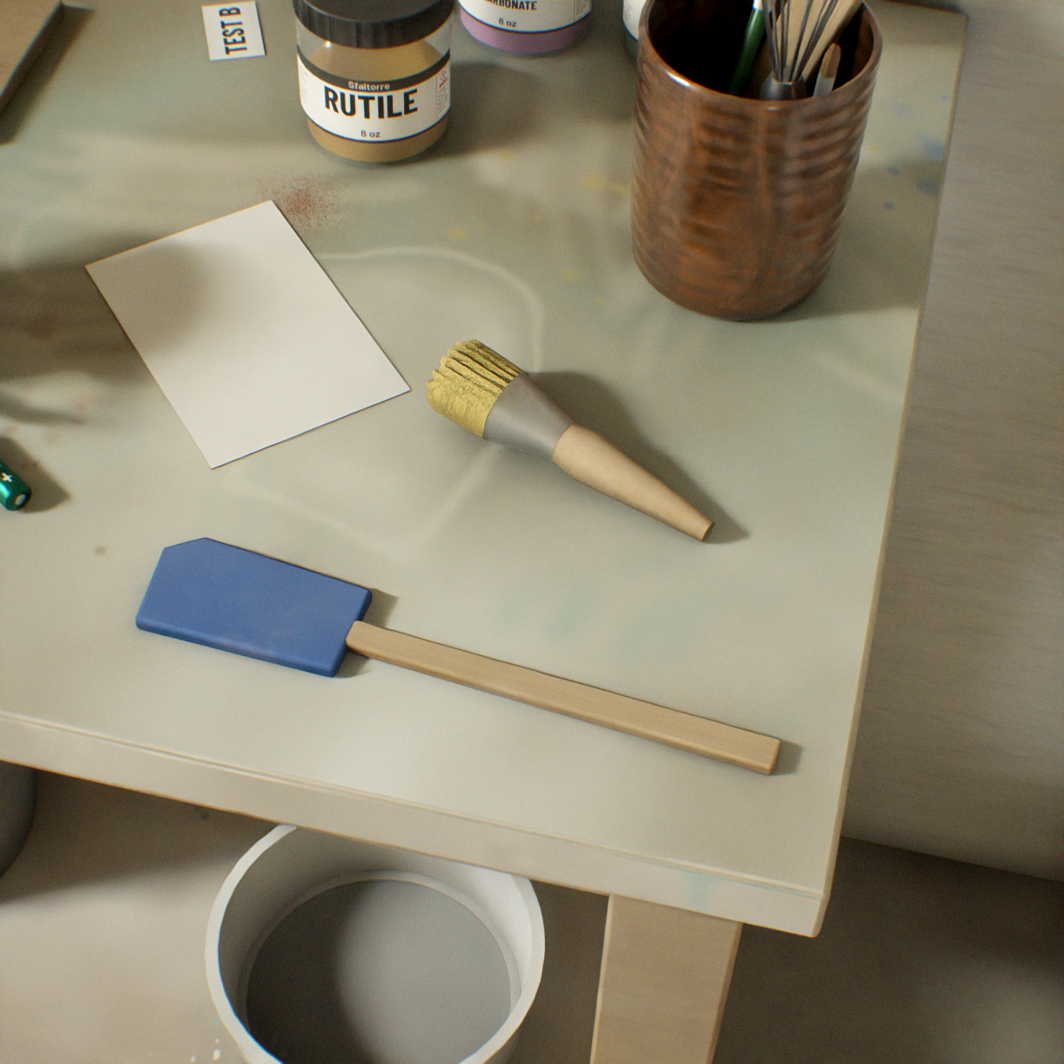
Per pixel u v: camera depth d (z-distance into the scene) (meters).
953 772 1.751
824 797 0.831
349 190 1.055
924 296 1.020
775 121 0.896
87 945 1.505
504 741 0.844
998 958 1.790
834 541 0.917
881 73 1.131
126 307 0.994
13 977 1.486
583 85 1.115
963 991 1.769
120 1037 1.460
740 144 0.907
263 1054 1.365
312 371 0.971
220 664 0.863
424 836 0.837
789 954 1.787
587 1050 1.466
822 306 1.012
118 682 0.856
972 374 1.397
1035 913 1.820
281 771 0.831
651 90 0.921
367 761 0.835
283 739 0.840
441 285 1.013
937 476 1.481
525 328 0.995
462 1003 1.482
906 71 1.133
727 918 0.832
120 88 1.102
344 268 1.018
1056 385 1.386
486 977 1.496
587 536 0.914
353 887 1.540
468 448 0.945
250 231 1.031
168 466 0.932
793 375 0.981
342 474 0.932
